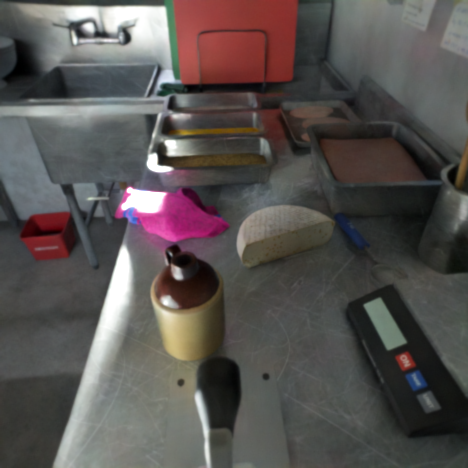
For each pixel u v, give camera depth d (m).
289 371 0.531
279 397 0.498
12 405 1.413
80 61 1.736
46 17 1.628
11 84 1.597
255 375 0.522
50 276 1.936
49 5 1.603
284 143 1.127
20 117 1.935
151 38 1.692
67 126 1.439
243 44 1.432
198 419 0.476
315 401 0.498
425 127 0.952
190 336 0.508
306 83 1.593
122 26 1.600
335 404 0.495
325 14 1.677
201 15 1.374
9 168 2.108
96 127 1.447
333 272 0.687
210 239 0.767
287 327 0.590
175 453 0.447
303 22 1.690
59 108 1.356
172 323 0.493
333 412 0.487
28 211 2.294
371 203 0.787
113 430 0.473
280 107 1.295
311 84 1.581
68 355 1.568
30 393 1.445
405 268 0.694
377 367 0.517
